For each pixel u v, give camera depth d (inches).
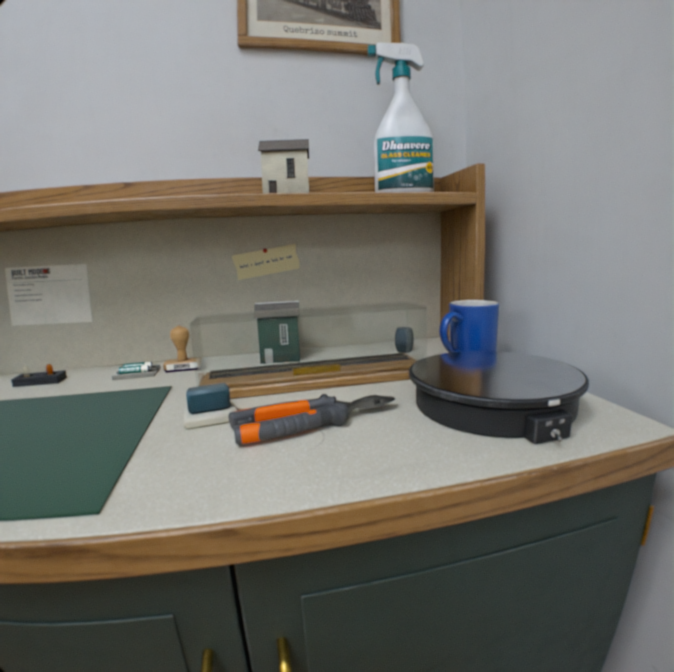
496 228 29.77
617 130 18.43
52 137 26.18
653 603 17.66
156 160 28.07
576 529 14.91
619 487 15.02
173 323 29.48
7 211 21.07
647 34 15.49
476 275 28.01
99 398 21.49
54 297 27.29
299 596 12.75
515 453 14.27
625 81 17.40
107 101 26.55
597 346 21.36
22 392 23.14
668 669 15.70
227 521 11.16
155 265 28.46
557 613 15.59
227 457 14.91
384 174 27.45
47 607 11.00
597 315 21.20
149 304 28.86
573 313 22.97
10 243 25.97
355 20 28.81
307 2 27.85
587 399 18.85
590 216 20.97
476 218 27.27
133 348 29.19
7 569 9.80
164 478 13.51
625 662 18.94
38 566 9.98
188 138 28.25
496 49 26.90
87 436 16.64
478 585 14.18
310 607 12.79
